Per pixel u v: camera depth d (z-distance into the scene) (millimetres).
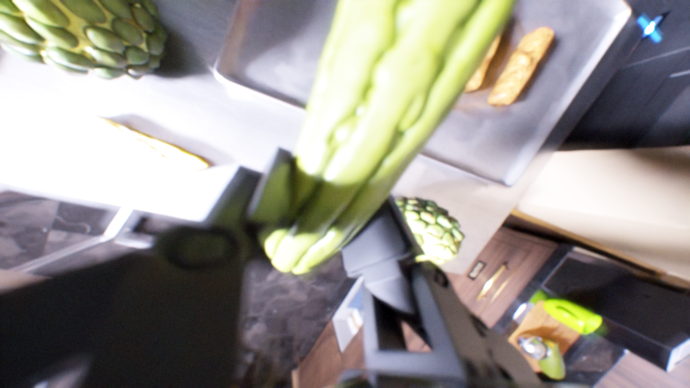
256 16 163
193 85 170
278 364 1592
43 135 157
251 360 1512
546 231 559
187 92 170
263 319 1422
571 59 248
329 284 1468
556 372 583
